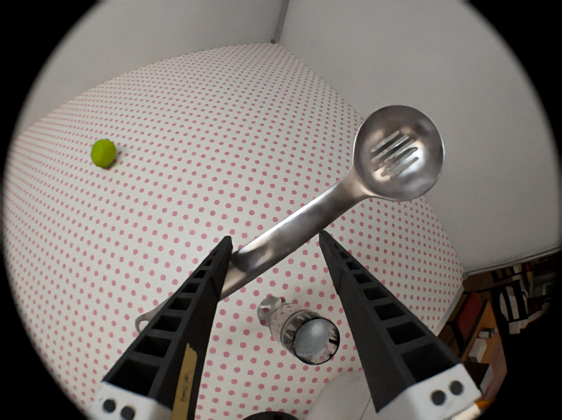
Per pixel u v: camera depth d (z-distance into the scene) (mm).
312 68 690
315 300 366
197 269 91
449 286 448
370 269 415
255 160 456
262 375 291
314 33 572
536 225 241
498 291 1618
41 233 261
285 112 544
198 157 428
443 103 368
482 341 536
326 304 367
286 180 453
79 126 384
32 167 297
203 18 491
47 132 346
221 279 100
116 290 285
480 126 309
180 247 348
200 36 557
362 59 496
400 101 475
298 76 647
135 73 507
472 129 331
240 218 397
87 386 183
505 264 336
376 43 423
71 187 323
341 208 127
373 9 353
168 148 420
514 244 311
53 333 198
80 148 363
